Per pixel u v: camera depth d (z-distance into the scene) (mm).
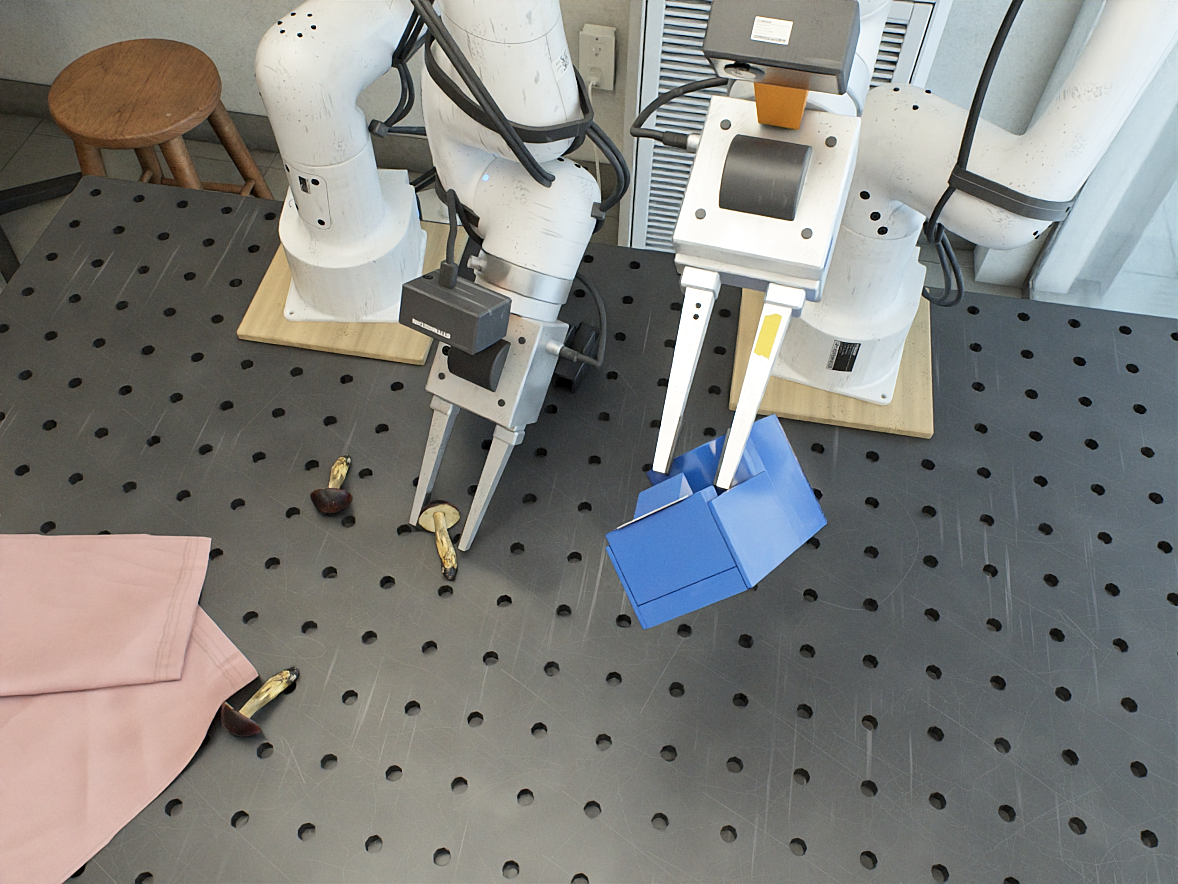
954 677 808
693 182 548
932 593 851
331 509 867
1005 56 1913
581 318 1025
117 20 2232
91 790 745
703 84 615
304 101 818
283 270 1042
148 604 823
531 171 694
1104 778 764
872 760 769
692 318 554
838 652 819
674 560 500
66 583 842
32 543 863
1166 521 896
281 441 931
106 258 1063
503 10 639
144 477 906
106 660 788
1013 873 724
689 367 549
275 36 802
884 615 839
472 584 849
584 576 855
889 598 848
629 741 774
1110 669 815
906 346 995
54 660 788
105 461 915
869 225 825
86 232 1085
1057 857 730
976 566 867
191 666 801
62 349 991
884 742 777
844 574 860
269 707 785
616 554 515
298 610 833
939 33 1597
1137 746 779
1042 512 900
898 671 810
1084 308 1044
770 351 541
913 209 826
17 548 860
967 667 813
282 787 750
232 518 883
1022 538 884
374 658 810
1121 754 775
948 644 825
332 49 813
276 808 741
